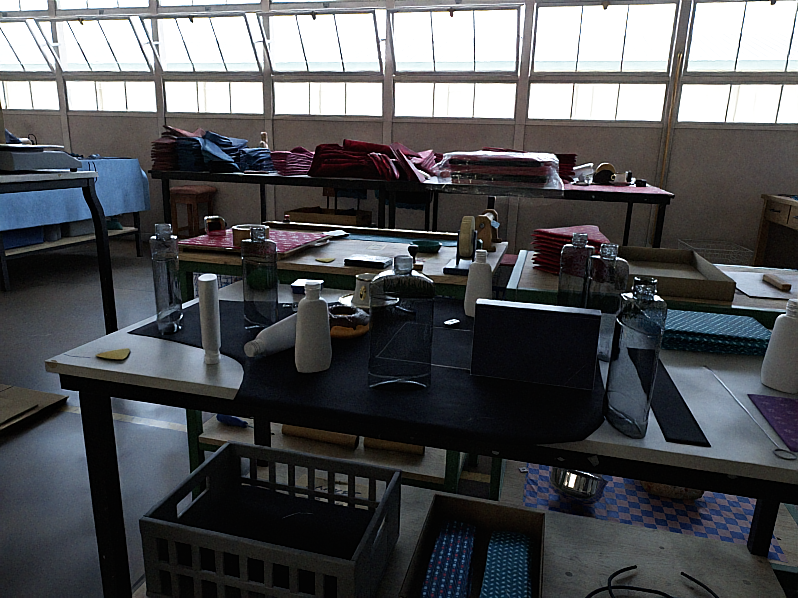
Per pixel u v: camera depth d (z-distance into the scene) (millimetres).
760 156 4653
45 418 2322
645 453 684
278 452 1257
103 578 992
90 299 4022
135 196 5308
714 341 1003
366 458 1601
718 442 701
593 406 787
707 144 4728
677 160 4812
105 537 967
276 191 5798
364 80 5309
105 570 986
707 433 723
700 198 4838
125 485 1893
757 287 1424
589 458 716
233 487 1316
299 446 1653
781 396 841
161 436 2210
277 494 1227
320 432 1671
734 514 1559
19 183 2061
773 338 862
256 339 921
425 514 1334
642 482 1643
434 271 1413
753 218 4774
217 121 5776
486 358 874
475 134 5174
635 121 4823
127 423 2302
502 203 5262
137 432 2235
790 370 845
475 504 1270
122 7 5739
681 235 4945
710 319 1106
